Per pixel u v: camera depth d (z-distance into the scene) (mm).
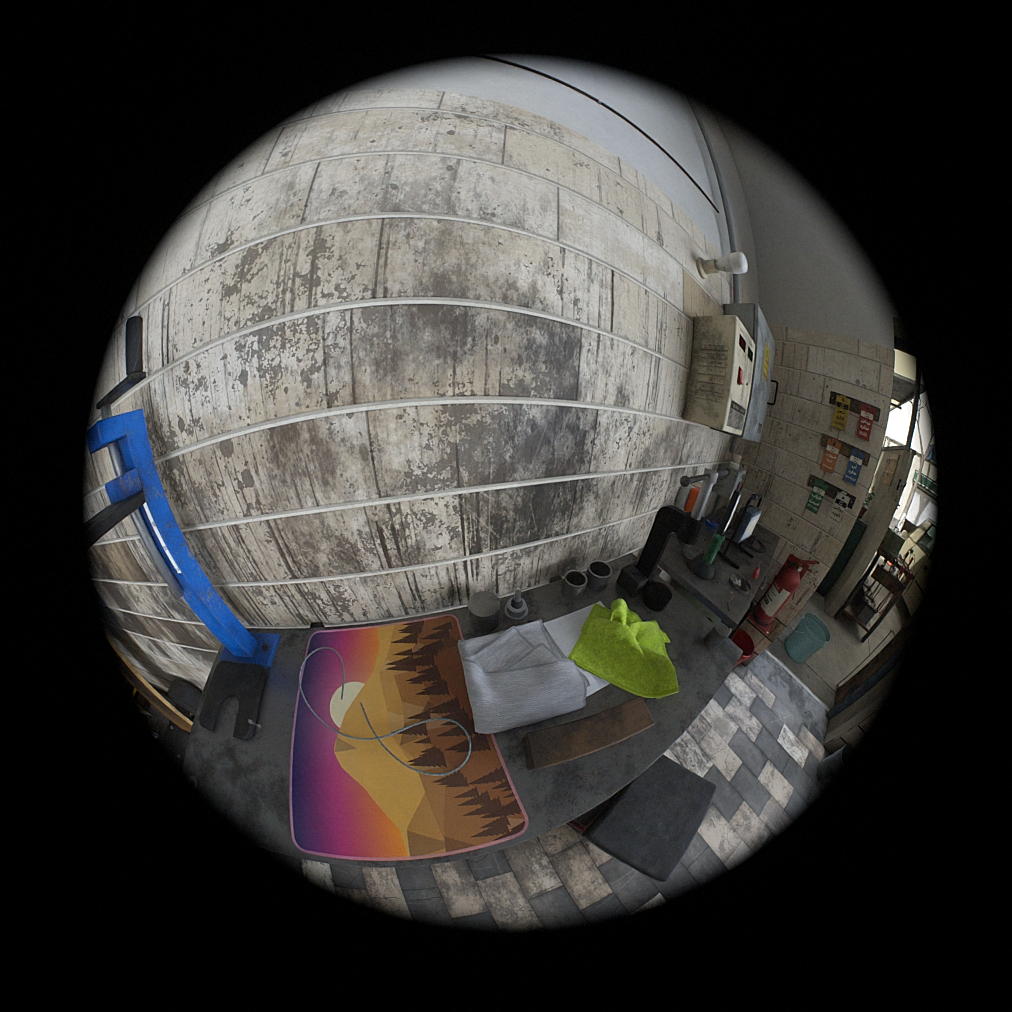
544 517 458
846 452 313
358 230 144
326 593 338
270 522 250
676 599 444
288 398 206
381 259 179
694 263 320
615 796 270
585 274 278
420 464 323
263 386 181
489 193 170
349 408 251
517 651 341
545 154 137
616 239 255
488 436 346
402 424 290
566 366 342
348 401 247
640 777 297
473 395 311
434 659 328
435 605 449
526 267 248
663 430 501
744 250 362
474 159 126
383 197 128
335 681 245
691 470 647
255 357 159
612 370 376
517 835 90
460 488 364
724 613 404
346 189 97
